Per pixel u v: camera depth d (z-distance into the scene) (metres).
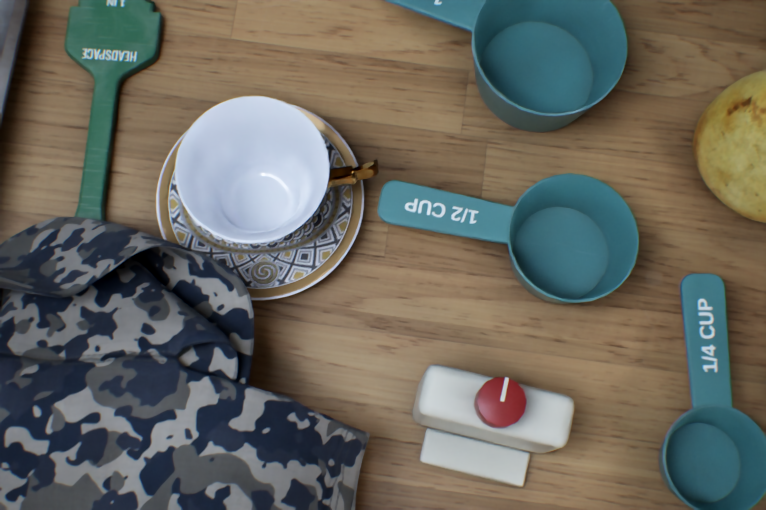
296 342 0.621
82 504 0.524
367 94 0.659
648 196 0.648
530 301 0.631
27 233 0.604
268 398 0.536
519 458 0.603
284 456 0.527
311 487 0.531
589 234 0.638
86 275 0.548
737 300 0.634
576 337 0.626
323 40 0.667
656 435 0.614
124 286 0.564
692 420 0.608
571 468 0.608
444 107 0.658
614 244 0.627
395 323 0.626
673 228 0.644
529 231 0.638
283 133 0.594
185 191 0.569
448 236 0.639
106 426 0.521
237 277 0.568
